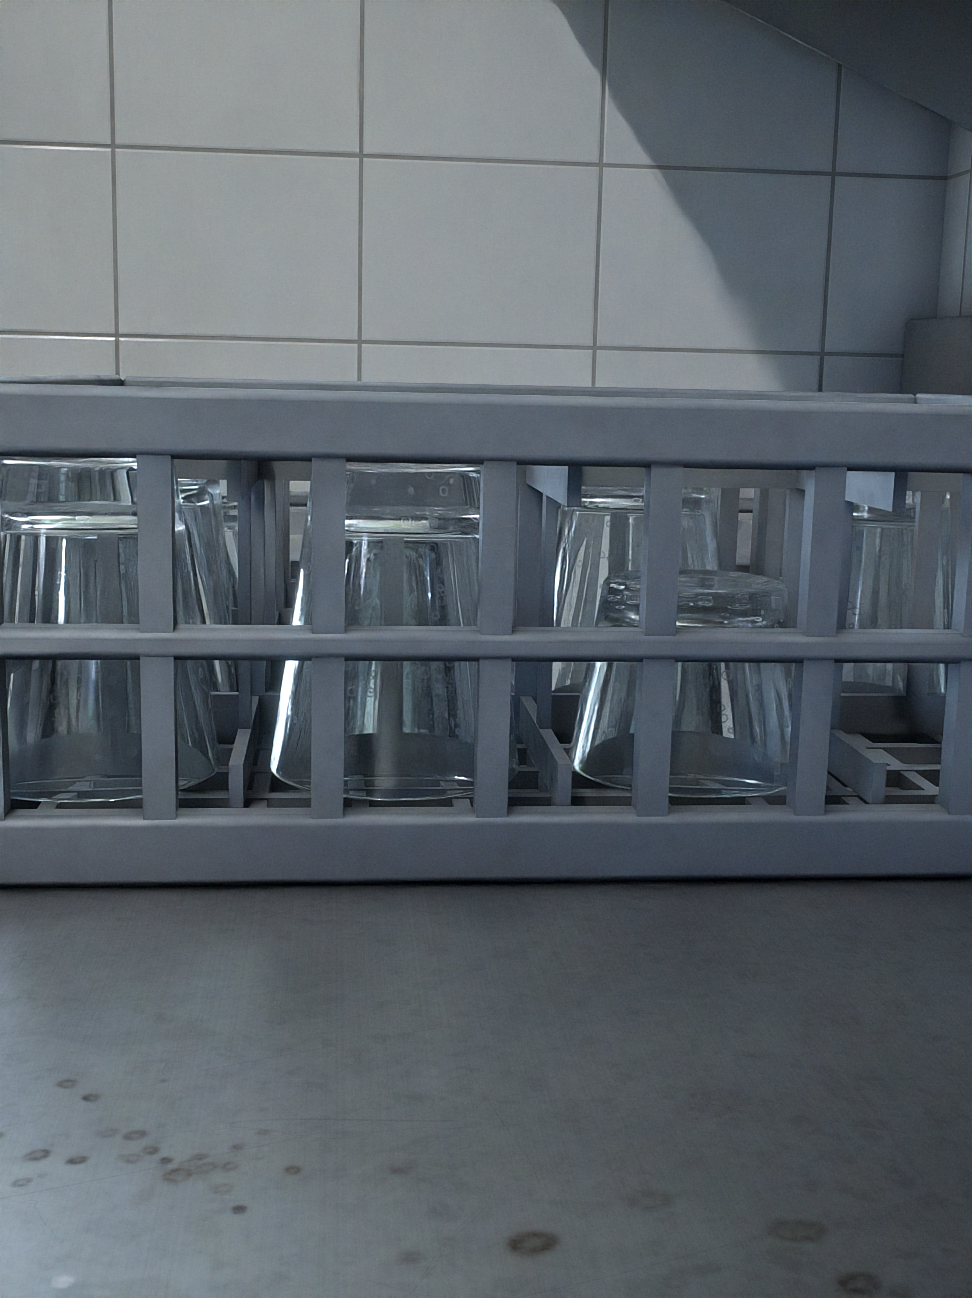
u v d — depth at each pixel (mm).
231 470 416
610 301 1280
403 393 408
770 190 1277
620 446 413
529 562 523
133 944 384
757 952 388
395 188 1247
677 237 1276
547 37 1237
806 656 430
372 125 1236
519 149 1251
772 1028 343
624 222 1270
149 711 415
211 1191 269
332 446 406
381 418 406
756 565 578
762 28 1253
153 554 408
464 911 413
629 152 1260
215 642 412
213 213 1236
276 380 880
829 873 442
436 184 1249
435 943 389
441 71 1234
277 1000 351
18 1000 348
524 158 1252
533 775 484
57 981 359
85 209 1225
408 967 373
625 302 1282
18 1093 303
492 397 410
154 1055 321
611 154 1259
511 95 1242
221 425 402
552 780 452
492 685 424
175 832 420
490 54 1235
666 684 429
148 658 413
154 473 404
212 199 1234
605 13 1238
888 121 1276
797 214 1283
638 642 424
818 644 429
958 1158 287
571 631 424
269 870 425
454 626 426
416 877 430
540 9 1233
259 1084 309
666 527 420
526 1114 300
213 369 1258
